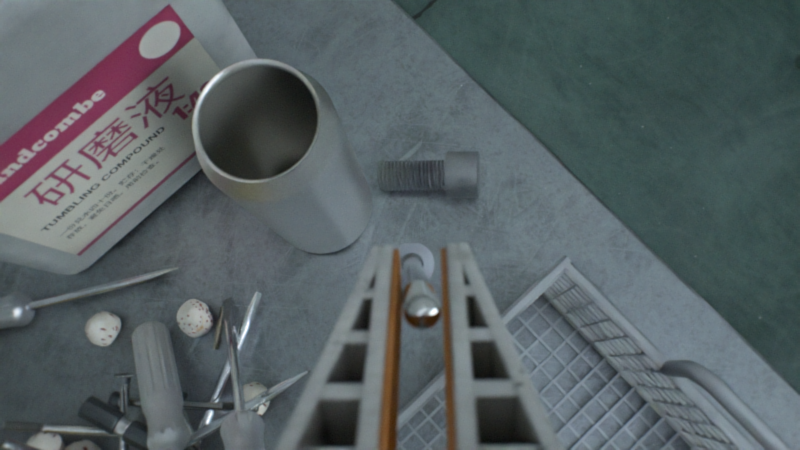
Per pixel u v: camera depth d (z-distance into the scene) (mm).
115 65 318
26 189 340
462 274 119
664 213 1294
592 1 1389
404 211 454
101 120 341
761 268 1262
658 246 1282
